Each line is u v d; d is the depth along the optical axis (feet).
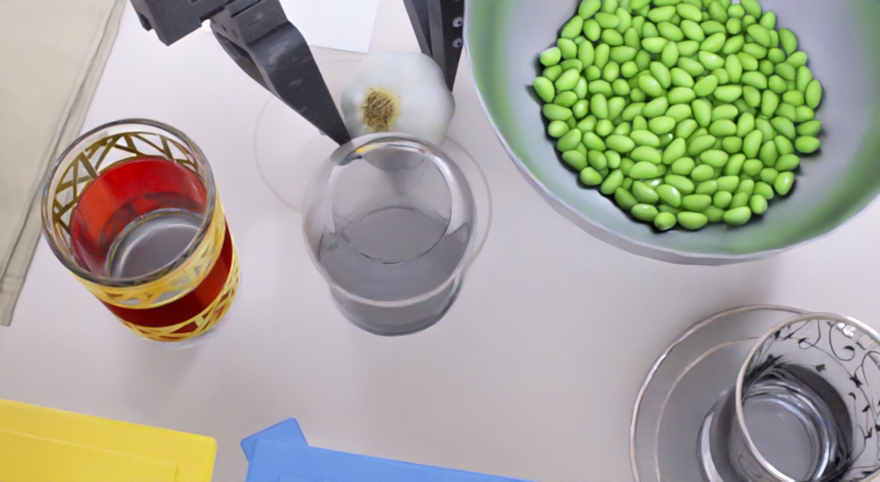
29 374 1.666
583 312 1.699
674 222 1.671
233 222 1.742
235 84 1.814
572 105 1.739
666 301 1.704
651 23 1.778
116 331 1.688
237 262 1.636
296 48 1.536
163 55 1.831
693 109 1.727
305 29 1.841
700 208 1.672
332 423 1.647
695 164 1.714
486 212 1.747
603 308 1.700
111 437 1.468
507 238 1.734
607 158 1.707
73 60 1.812
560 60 1.786
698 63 1.748
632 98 1.743
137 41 1.840
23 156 1.761
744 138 1.729
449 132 1.788
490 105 1.638
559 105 1.740
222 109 1.801
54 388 1.660
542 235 1.736
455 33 1.690
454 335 1.688
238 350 1.680
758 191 1.692
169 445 1.466
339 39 1.835
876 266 1.720
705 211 1.683
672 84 1.776
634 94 1.741
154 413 1.650
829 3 1.738
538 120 1.727
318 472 1.456
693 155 1.710
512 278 1.715
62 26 1.834
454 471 1.459
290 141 1.783
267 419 1.648
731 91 1.732
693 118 1.741
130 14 1.856
